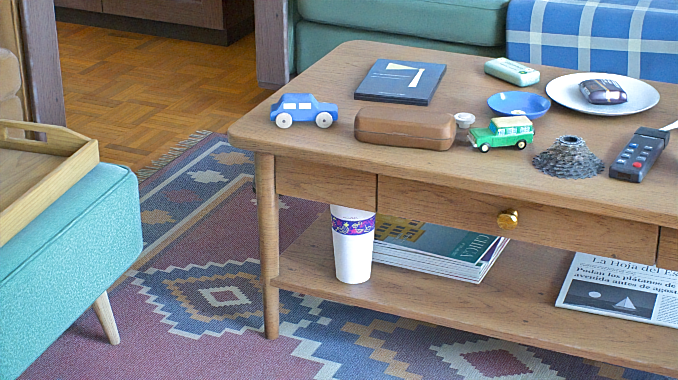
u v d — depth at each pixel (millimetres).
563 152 1833
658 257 1794
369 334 2191
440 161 1876
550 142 1943
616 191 1775
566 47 2599
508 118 1917
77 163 1952
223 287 2348
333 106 2013
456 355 2127
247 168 2858
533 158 1883
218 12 3595
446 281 2103
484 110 2070
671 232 1769
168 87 3375
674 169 1845
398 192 1937
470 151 1911
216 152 2945
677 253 1779
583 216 1817
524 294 2061
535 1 2631
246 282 2365
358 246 2059
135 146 2996
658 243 1806
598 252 1831
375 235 2167
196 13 3631
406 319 2238
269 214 2058
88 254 1908
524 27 2621
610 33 2548
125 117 3172
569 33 2584
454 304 2032
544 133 1977
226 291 2334
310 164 1989
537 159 1868
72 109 3226
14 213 1779
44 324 1806
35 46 2455
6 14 2424
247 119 2037
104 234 1951
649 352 1894
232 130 1993
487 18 2667
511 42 2647
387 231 2181
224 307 2279
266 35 2948
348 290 2076
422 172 1851
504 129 1892
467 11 2683
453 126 1913
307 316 2249
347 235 2048
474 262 2073
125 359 2118
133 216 2042
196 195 2725
